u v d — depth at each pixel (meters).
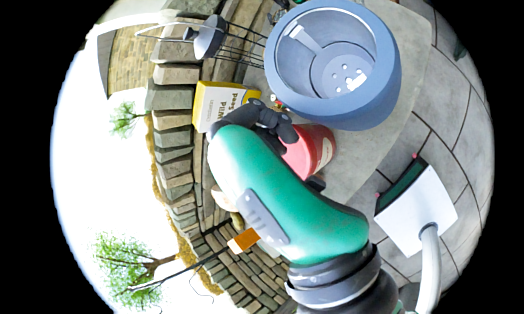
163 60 0.225
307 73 0.153
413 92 0.139
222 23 0.127
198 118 0.301
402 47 0.117
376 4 0.095
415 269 0.502
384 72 0.056
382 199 0.719
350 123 0.099
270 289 0.751
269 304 0.634
